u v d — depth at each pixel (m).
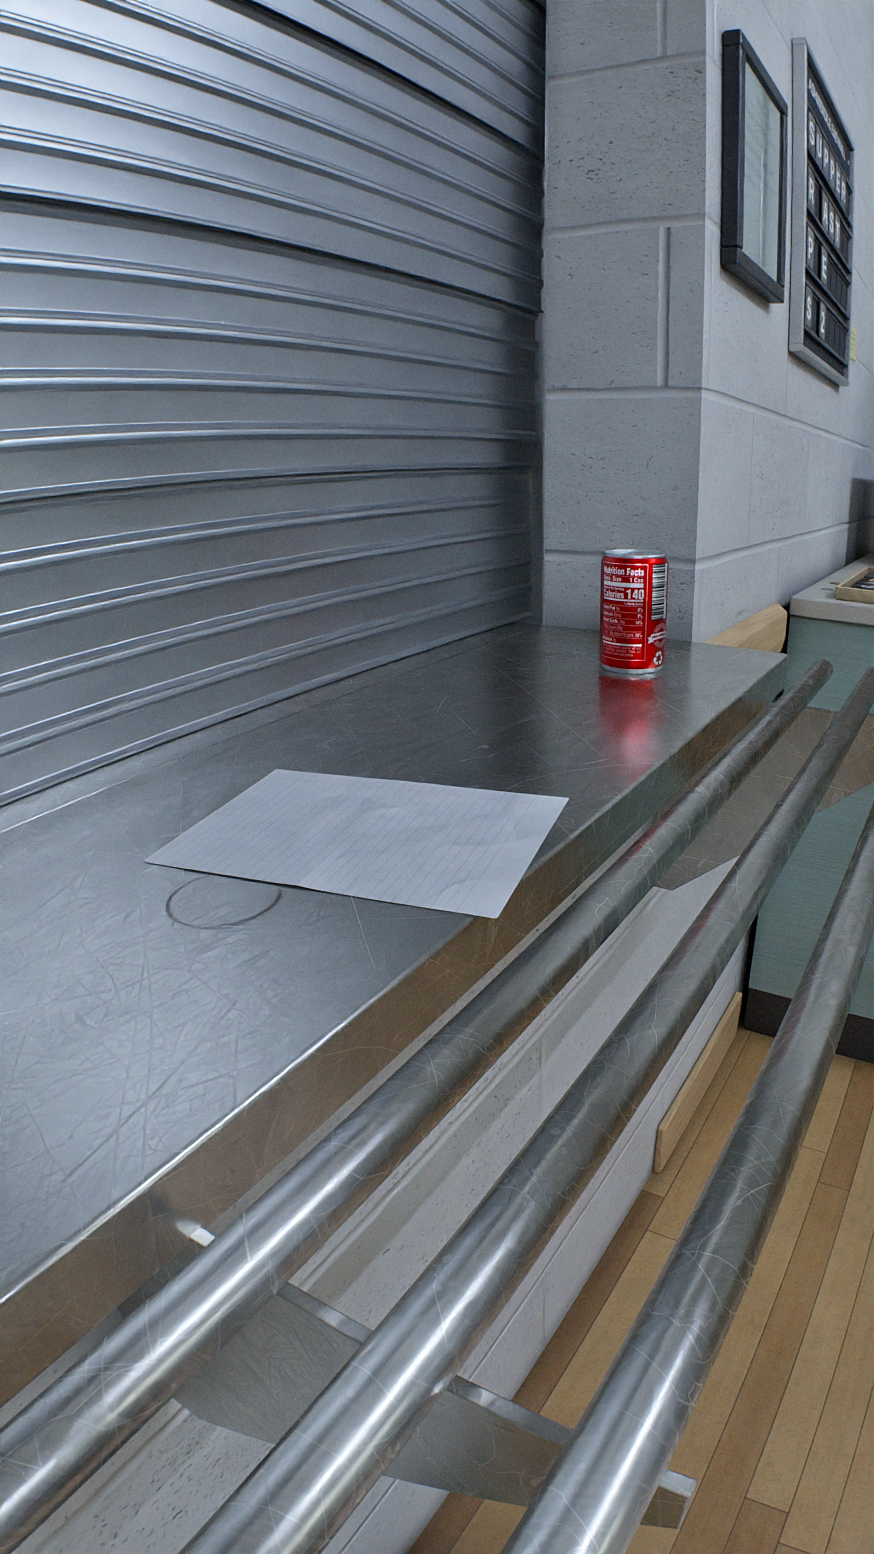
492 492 0.968
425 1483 0.239
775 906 1.548
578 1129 0.259
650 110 0.760
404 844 0.453
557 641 0.954
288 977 0.333
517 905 0.421
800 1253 1.145
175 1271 0.268
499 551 1.009
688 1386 0.176
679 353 0.854
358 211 0.645
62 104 0.386
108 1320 0.347
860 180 1.557
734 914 0.391
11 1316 0.180
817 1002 0.321
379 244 0.680
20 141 0.369
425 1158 0.621
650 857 0.448
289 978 0.333
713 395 0.895
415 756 0.587
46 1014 0.298
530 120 0.810
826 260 1.250
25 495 0.458
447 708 0.698
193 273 0.523
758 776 0.877
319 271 0.636
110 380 0.490
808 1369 0.956
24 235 0.405
